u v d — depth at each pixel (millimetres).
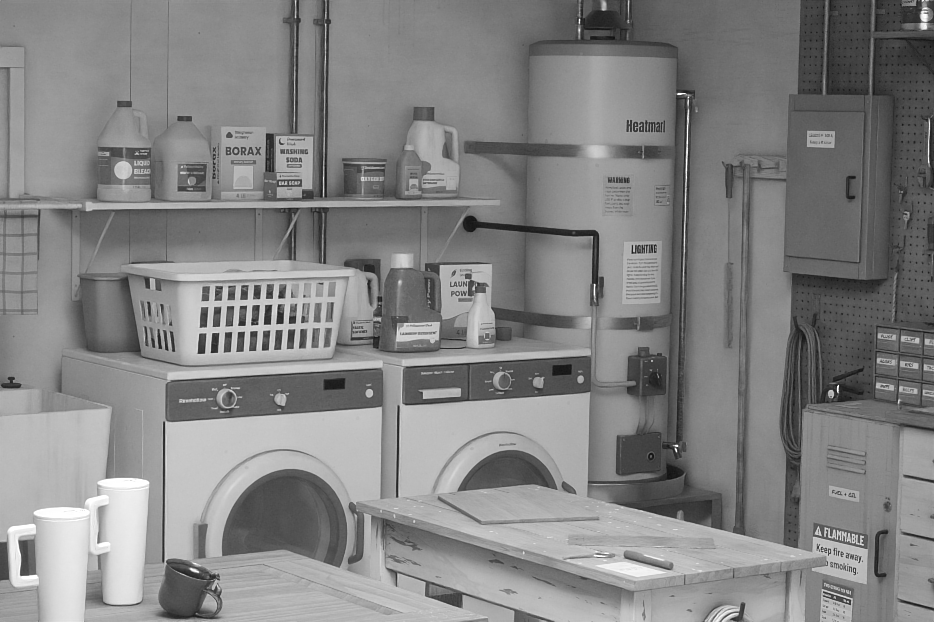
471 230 7584
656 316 7345
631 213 7255
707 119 7523
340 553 6419
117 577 4369
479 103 7568
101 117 6790
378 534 5125
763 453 7359
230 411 6227
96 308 6527
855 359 7000
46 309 6742
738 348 7439
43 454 6098
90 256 6808
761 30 7293
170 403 6120
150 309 6938
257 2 7058
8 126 6617
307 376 6358
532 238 7391
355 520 6498
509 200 7672
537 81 7334
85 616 4287
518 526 4885
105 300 6517
